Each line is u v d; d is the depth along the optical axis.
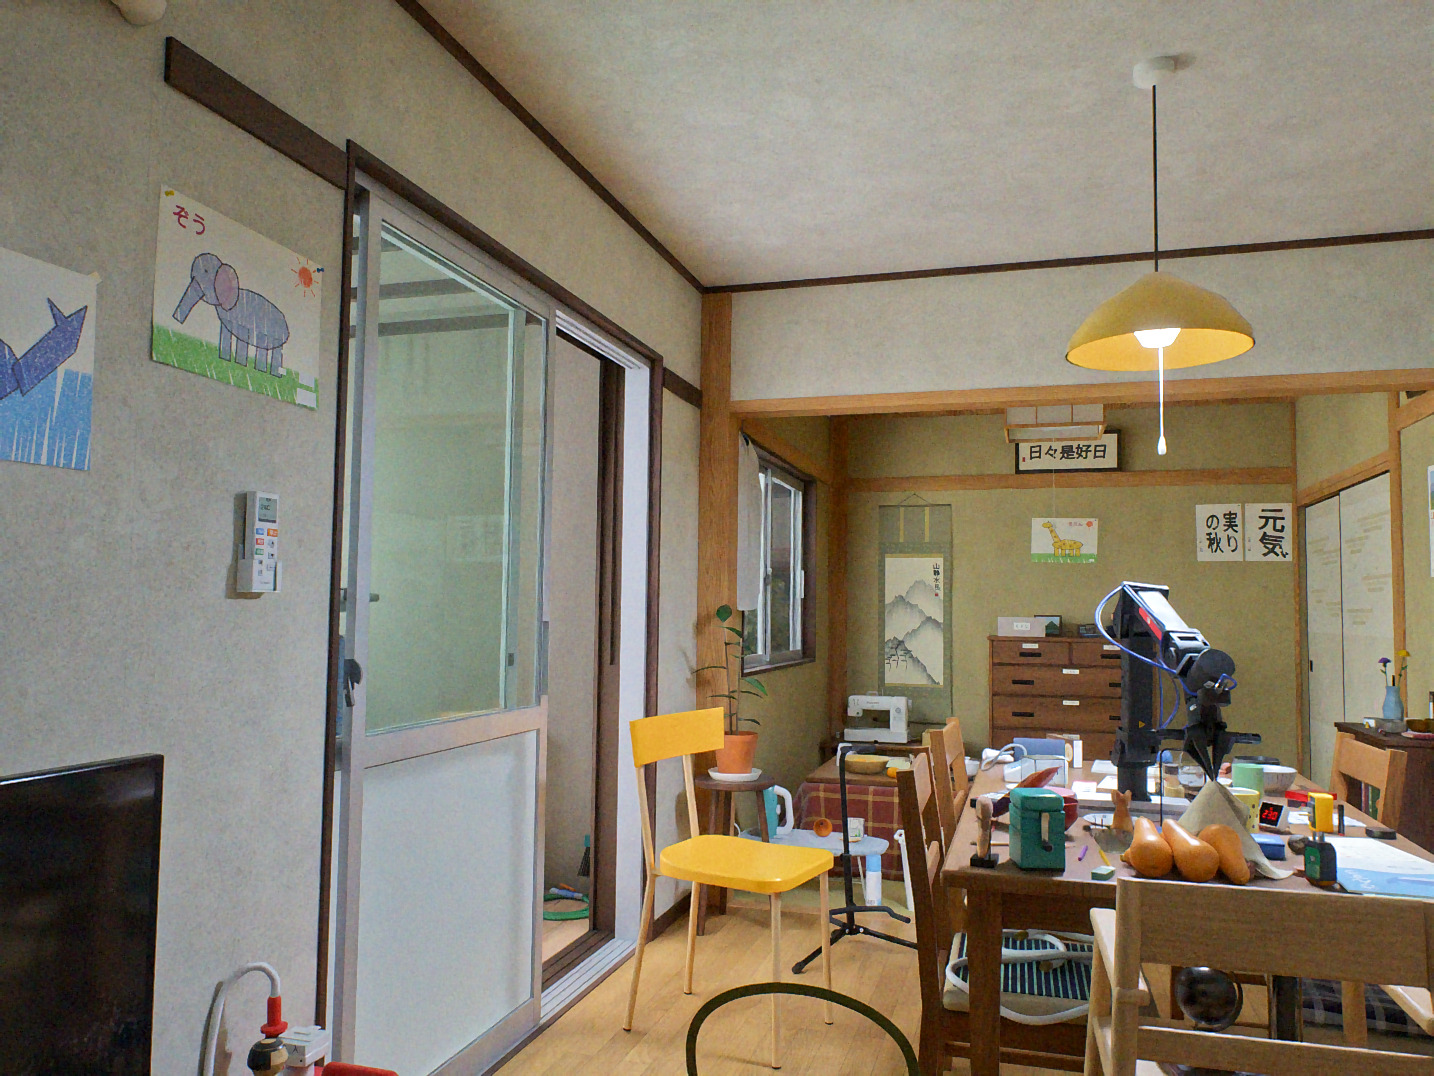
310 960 1.917
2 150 1.352
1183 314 2.227
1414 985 1.222
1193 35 2.323
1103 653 5.931
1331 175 3.047
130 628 1.539
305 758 1.906
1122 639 2.254
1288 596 6.056
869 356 3.989
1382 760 2.442
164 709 1.599
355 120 2.057
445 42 2.345
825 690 6.623
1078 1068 2.214
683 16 2.274
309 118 1.926
